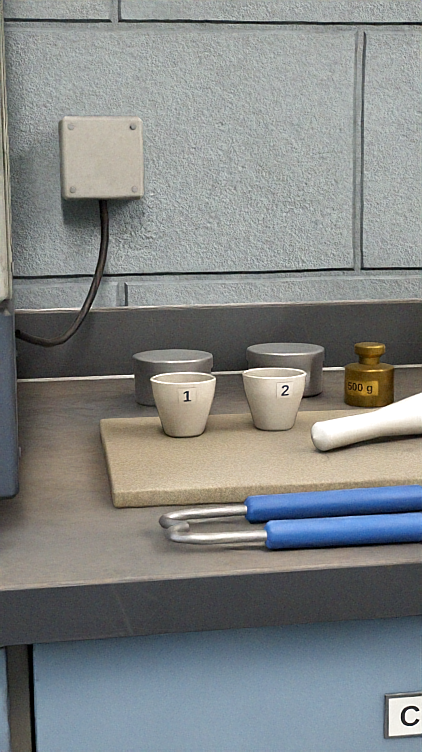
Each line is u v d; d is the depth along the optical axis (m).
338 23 1.174
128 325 1.170
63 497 0.732
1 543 0.640
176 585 0.585
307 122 1.185
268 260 1.202
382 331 1.216
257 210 1.191
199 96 1.163
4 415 0.643
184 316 1.178
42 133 1.143
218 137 1.173
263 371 0.889
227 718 0.628
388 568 0.603
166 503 0.708
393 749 0.648
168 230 1.180
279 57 1.170
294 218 1.199
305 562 0.603
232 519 0.680
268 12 1.161
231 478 0.727
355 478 0.724
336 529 0.621
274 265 1.204
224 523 0.673
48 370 1.164
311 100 1.182
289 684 0.631
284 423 0.860
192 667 0.620
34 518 0.687
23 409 1.018
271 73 1.171
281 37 1.167
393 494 0.683
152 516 0.688
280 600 0.596
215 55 1.159
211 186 1.180
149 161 1.165
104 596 0.580
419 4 1.185
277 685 0.630
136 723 0.620
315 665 0.632
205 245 1.188
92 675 0.611
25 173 1.147
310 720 0.636
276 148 1.184
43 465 0.816
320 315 1.202
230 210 1.187
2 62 0.647
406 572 0.605
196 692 0.622
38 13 1.124
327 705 0.637
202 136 1.170
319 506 0.673
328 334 1.206
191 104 1.163
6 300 0.669
